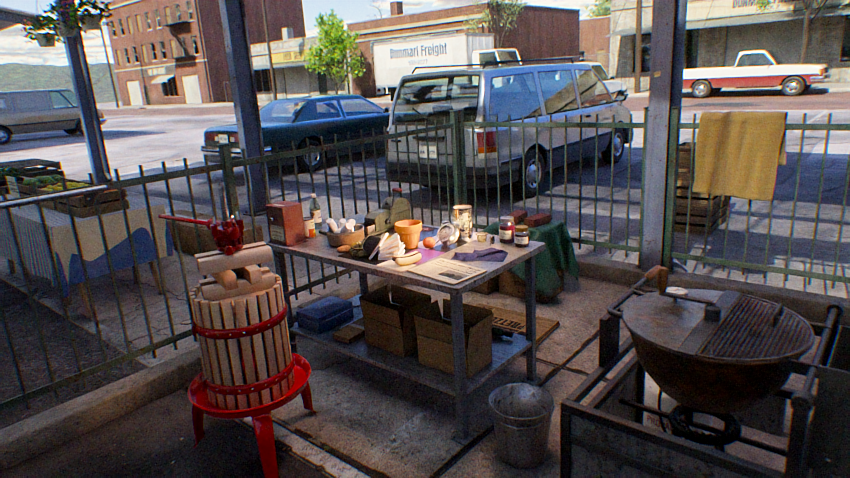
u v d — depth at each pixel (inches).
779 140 139.27
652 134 156.72
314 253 118.24
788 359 56.51
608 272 174.98
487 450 101.46
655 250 164.03
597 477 66.35
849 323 137.43
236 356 93.38
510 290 169.26
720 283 155.49
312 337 128.43
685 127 153.35
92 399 117.04
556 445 101.60
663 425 88.55
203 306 91.81
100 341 117.79
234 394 94.84
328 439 107.54
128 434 113.13
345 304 135.42
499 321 149.73
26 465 105.60
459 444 103.64
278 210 123.33
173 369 127.70
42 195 106.36
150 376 124.94
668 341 61.21
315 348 144.46
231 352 93.12
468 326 114.66
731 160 146.92
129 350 122.58
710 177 150.82
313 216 136.02
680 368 60.32
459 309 97.76
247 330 92.42
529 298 117.47
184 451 106.68
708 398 60.53
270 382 96.38
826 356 69.05
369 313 120.32
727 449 97.71
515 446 94.72
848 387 49.52
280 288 98.16
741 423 78.63
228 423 114.65
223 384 95.62
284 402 96.52
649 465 61.21
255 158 139.91
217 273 94.83
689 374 59.97
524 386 102.16
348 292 166.54
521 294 167.16
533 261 115.66
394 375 128.97
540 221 161.62
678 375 61.00
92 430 115.28
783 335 66.30
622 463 63.33
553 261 162.77
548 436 97.44
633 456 62.56
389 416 113.55
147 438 111.43
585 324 147.99
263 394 96.45
